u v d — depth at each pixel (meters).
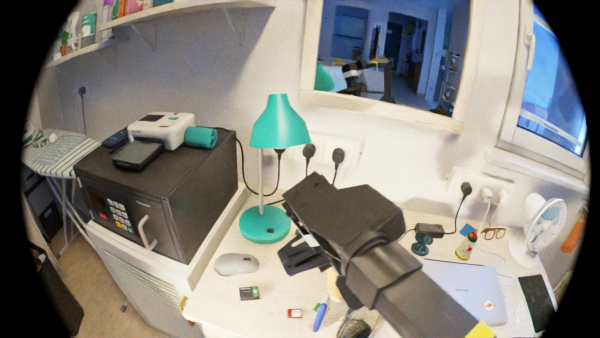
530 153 0.710
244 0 0.457
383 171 0.823
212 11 0.653
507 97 0.647
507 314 0.468
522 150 0.716
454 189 0.762
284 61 0.708
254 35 0.680
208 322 0.468
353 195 0.229
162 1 0.558
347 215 0.216
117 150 0.624
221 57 0.729
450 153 0.744
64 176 0.634
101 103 0.899
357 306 0.273
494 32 0.516
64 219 0.986
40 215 1.096
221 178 0.735
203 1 0.465
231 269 0.569
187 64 0.756
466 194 0.728
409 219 0.829
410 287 0.156
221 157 0.712
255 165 0.903
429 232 0.739
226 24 0.672
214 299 0.523
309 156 0.771
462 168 0.753
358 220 0.207
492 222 0.832
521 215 0.786
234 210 0.839
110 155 0.597
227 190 0.794
